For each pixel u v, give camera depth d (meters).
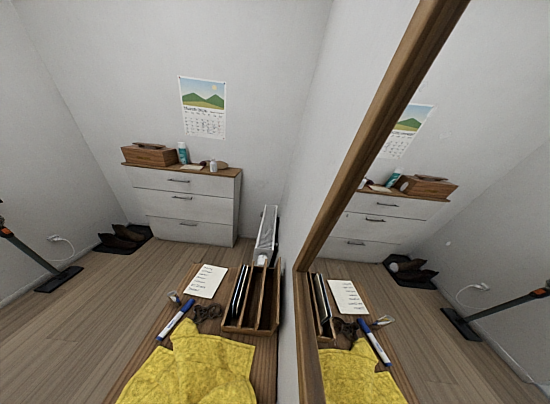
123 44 0.979
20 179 1.065
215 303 0.550
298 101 1.097
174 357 0.421
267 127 1.211
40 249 1.232
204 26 0.908
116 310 1.151
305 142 0.766
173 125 1.249
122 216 1.880
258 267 0.662
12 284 1.125
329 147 0.382
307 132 0.768
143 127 1.274
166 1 0.861
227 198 1.366
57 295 1.199
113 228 1.685
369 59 0.265
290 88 1.055
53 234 1.291
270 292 0.612
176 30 0.926
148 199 1.434
